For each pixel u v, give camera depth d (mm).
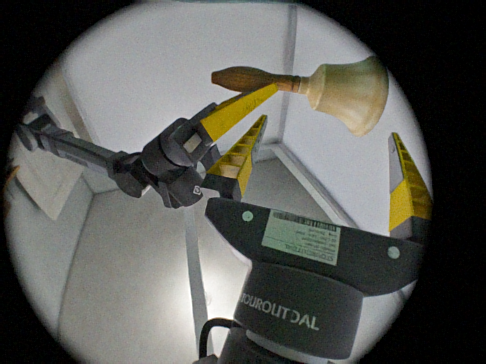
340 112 162
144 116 737
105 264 1465
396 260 73
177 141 186
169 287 1305
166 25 540
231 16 552
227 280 1313
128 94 667
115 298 1262
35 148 341
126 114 716
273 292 75
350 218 562
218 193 124
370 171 455
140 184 303
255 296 80
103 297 1269
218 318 132
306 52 582
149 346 1039
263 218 98
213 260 1432
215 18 550
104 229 1734
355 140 484
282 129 879
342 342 61
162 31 550
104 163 324
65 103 3343
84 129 3764
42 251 1190
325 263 81
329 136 586
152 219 1781
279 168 2199
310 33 528
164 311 1189
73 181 1504
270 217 97
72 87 585
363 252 79
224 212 105
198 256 541
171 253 1503
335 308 65
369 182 465
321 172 669
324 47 494
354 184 521
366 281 73
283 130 878
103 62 574
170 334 1086
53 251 1306
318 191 682
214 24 563
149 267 1427
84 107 660
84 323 1134
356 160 496
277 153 1837
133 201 1986
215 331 1086
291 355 67
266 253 89
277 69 701
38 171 1115
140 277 1372
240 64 669
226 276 1334
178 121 239
